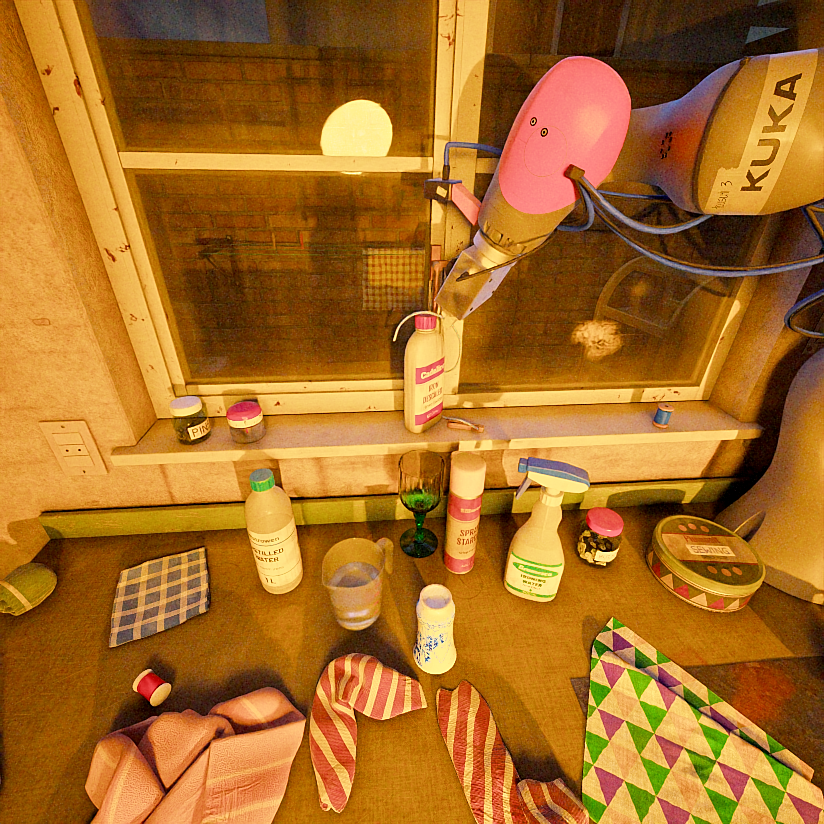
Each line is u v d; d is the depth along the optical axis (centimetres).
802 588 70.8
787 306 74.7
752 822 46.4
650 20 319.3
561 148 44.4
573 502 88.8
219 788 45.3
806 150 35.7
